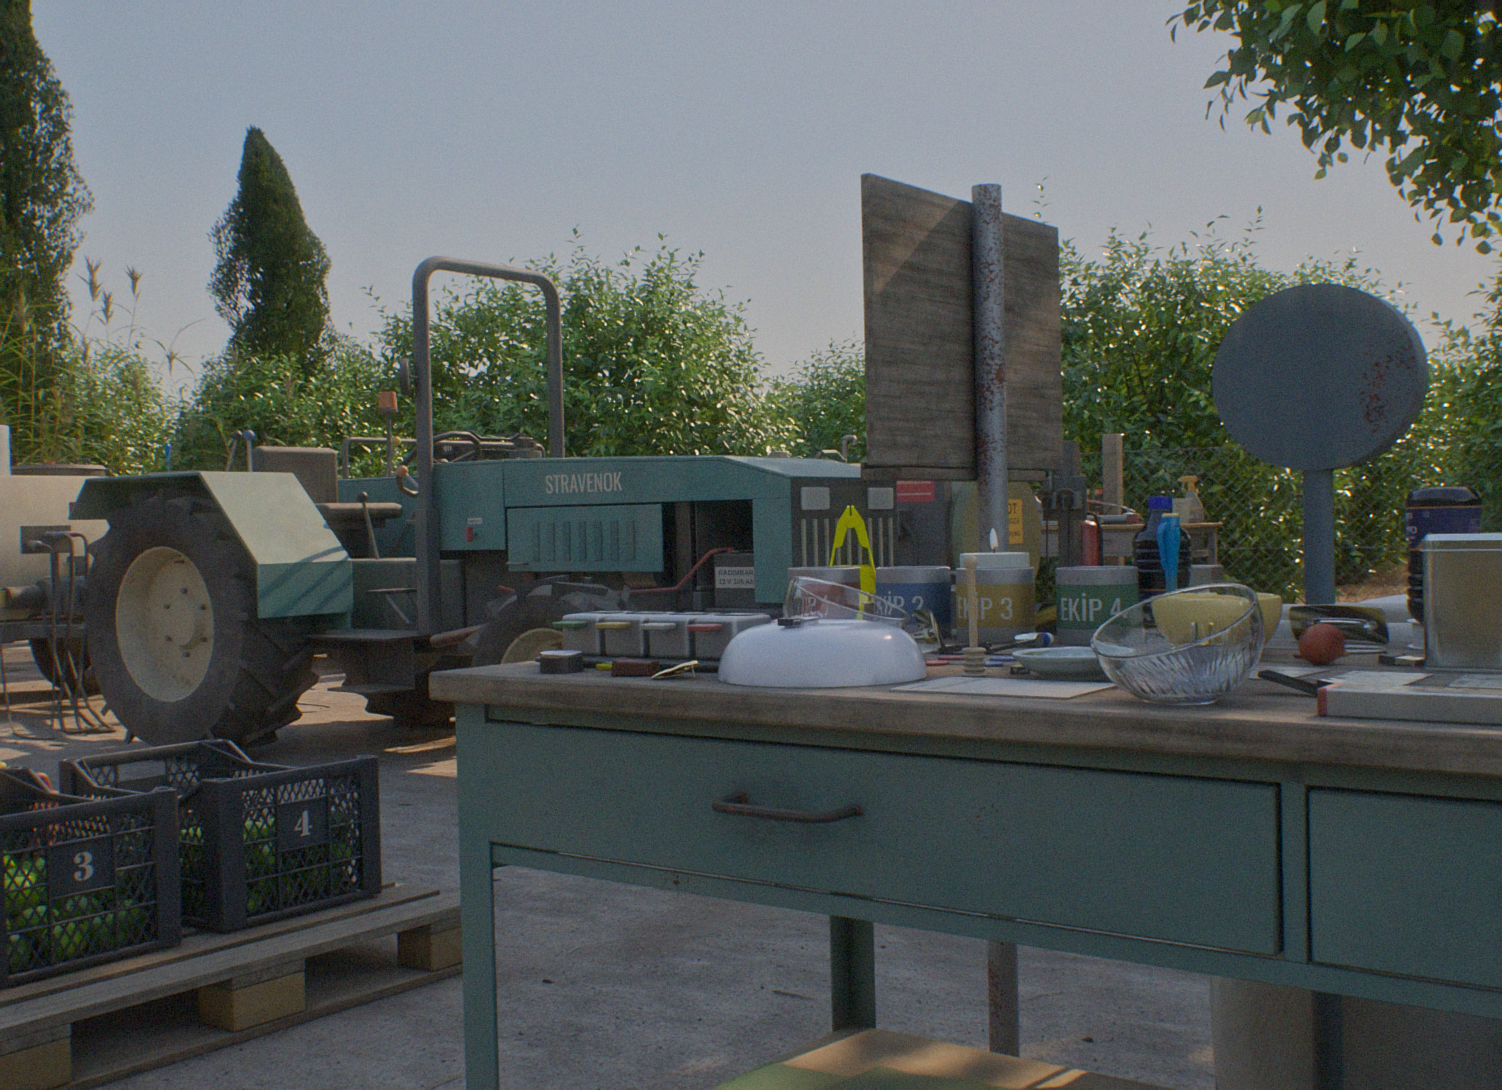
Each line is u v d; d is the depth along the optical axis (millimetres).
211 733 5807
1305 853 1044
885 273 2056
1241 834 1065
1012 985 2231
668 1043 2639
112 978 2651
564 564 5344
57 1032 2435
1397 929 1007
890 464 2064
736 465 4905
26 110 17867
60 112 18175
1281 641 1663
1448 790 990
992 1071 1838
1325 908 1033
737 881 1324
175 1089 2468
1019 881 1164
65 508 7683
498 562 5735
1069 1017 2734
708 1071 2498
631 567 5168
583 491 5282
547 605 4865
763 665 1313
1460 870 984
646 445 17495
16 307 18156
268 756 6089
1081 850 1134
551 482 5367
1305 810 1044
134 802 2741
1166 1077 2434
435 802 5001
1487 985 977
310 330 20505
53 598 7111
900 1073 1827
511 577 5699
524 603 4925
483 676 1464
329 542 5905
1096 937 1134
